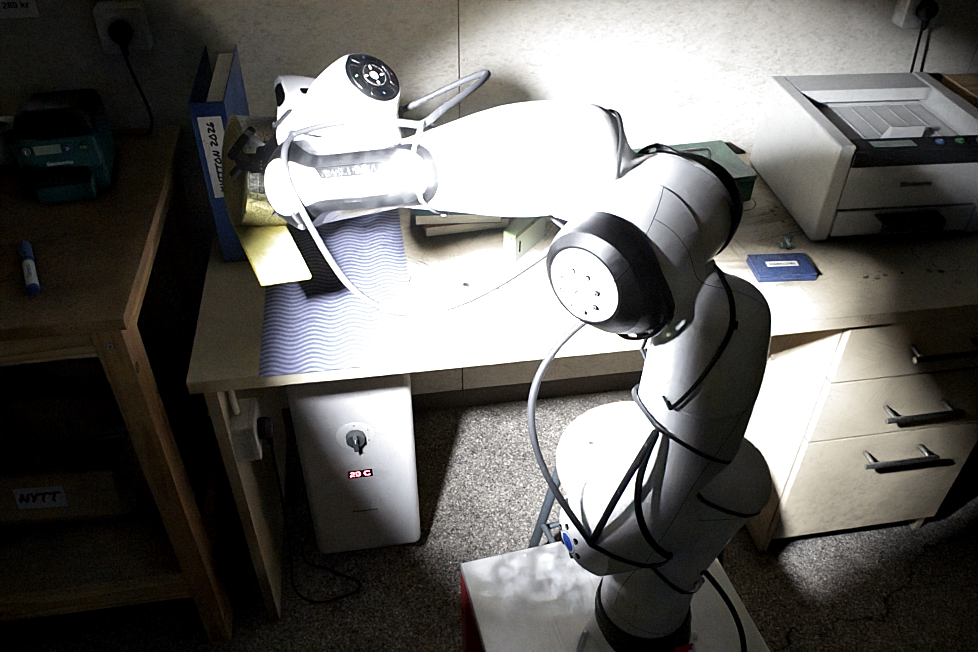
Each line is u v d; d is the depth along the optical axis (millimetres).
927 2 1685
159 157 1514
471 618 1262
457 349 1323
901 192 1537
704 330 688
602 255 646
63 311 1144
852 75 1729
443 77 1671
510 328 1367
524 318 1389
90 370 1985
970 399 1647
